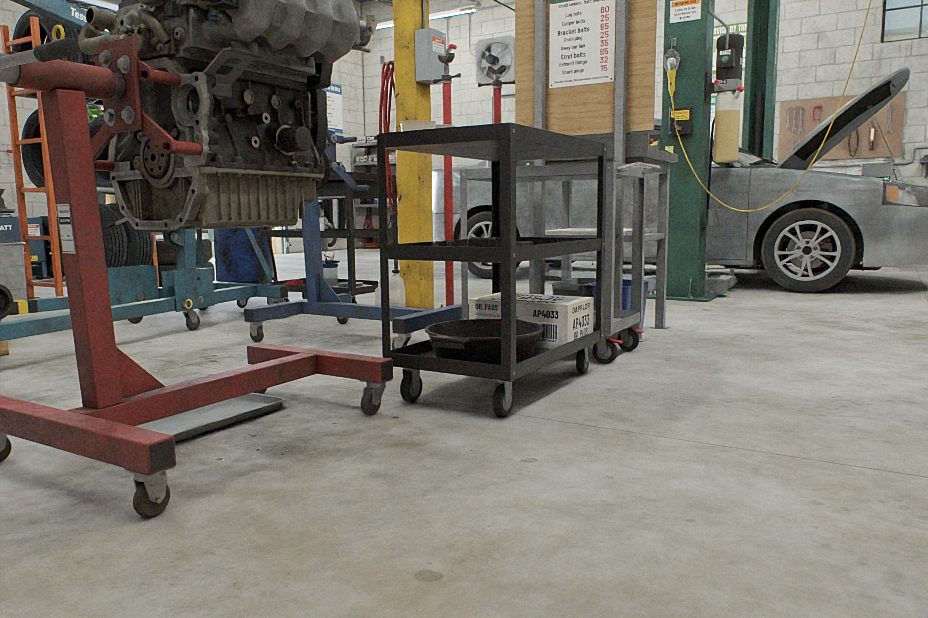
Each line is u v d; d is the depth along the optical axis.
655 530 1.371
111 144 1.870
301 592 1.160
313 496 1.554
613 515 1.441
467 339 2.158
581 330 2.581
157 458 1.413
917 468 1.682
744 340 3.353
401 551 1.297
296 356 2.236
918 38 8.465
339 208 12.229
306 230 3.571
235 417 2.099
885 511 1.445
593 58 3.255
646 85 3.149
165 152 1.632
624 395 2.377
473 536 1.354
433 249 2.129
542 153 2.456
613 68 3.214
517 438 1.937
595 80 3.263
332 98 11.959
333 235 4.257
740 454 1.791
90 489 1.608
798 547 1.296
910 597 1.125
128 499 1.549
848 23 8.728
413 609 1.107
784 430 1.982
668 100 4.817
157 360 3.038
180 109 1.725
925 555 1.261
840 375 2.628
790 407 2.211
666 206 3.622
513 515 1.446
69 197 1.561
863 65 8.702
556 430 2.005
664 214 3.631
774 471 1.673
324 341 3.445
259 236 4.576
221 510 1.486
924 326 3.692
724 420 2.082
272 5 1.647
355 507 1.494
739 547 1.298
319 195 4.322
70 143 1.552
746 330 3.630
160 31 1.657
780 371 2.704
